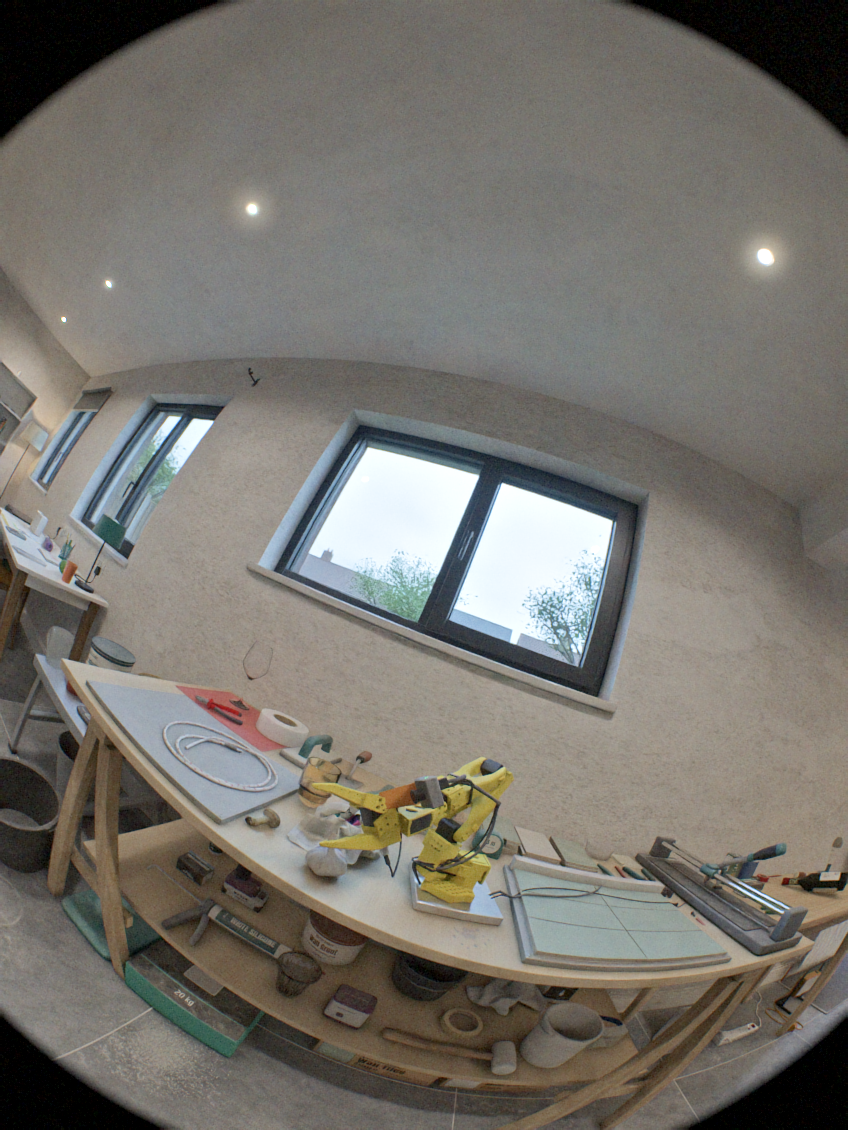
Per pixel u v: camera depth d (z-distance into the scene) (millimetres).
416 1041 280
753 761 821
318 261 1124
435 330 1361
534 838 776
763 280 464
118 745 408
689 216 446
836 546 852
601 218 617
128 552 1595
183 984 281
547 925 348
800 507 1099
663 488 1242
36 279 982
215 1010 252
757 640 975
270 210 859
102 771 420
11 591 794
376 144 550
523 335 1217
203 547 1401
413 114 417
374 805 353
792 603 986
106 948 262
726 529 1145
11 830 271
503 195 669
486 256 930
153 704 606
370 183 720
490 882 510
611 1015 343
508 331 1228
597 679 1144
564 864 643
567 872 542
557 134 385
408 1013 386
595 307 951
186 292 1385
